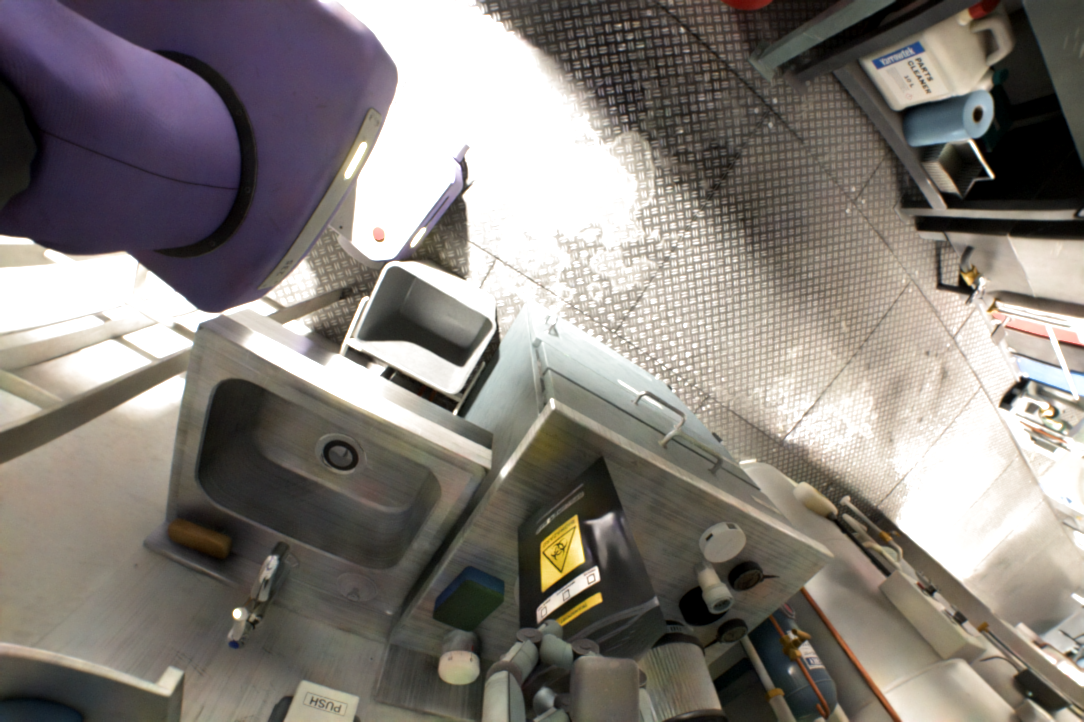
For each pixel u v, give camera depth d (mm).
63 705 211
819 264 1288
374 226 881
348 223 873
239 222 269
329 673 463
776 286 1307
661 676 499
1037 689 902
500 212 1126
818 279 1311
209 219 245
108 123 152
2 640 286
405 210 876
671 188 1143
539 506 457
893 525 1843
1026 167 931
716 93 1038
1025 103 896
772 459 1633
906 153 972
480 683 568
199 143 205
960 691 554
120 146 162
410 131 808
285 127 248
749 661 721
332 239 1102
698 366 1406
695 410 1483
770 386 1476
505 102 1005
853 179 1172
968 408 1676
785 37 882
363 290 1175
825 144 1118
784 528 538
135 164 173
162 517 483
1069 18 470
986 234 996
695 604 542
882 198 1206
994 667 1010
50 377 507
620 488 458
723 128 1081
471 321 1248
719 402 1481
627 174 1116
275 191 265
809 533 1004
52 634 305
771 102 1057
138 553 421
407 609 546
